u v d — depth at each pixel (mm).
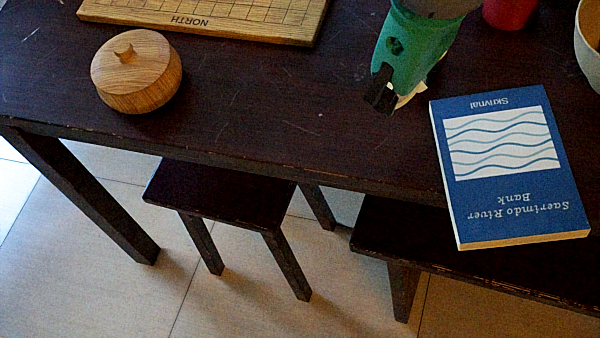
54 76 1003
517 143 767
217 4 996
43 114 965
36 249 1729
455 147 780
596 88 803
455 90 852
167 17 1001
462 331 1413
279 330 1489
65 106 966
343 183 835
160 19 1002
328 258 1560
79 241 1718
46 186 1835
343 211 1620
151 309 1576
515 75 847
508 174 748
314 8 954
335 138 847
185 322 1542
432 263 1046
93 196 1334
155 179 1236
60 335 1585
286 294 1531
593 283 985
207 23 979
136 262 1652
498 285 1012
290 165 838
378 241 1083
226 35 972
